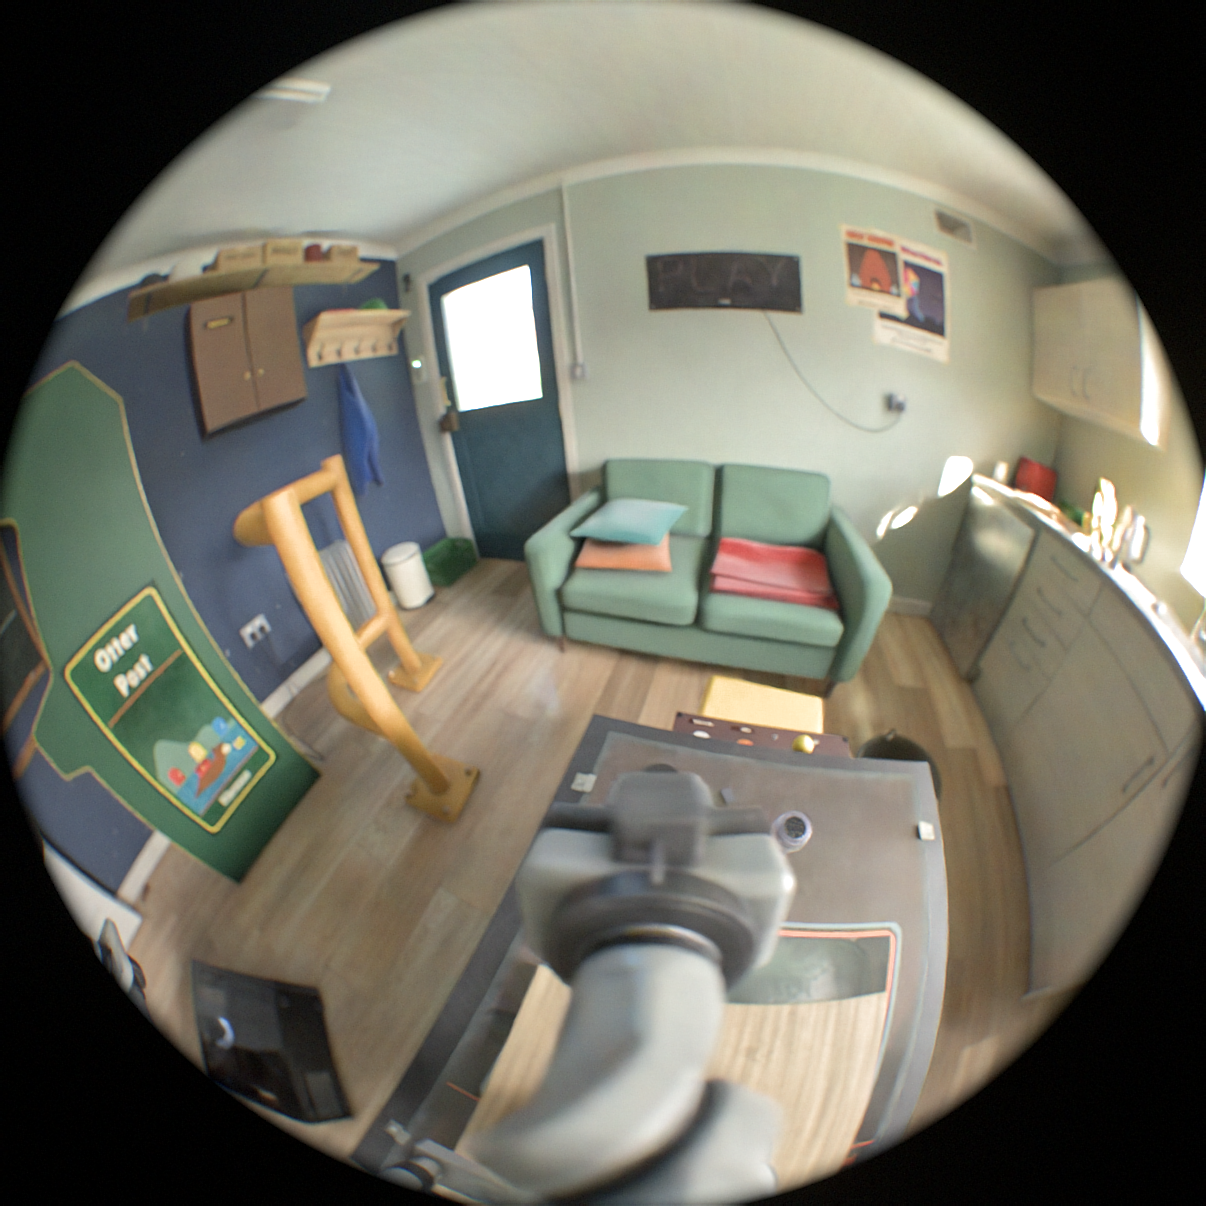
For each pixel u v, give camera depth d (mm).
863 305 943
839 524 1288
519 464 2051
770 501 1394
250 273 571
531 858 102
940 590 1432
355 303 1291
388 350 1634
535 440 1926
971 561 1144
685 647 1333
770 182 721
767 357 1273
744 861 94
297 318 1015
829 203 685
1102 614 339
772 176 694
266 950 427
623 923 75
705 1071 131
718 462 1650
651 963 59
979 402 898
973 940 325
